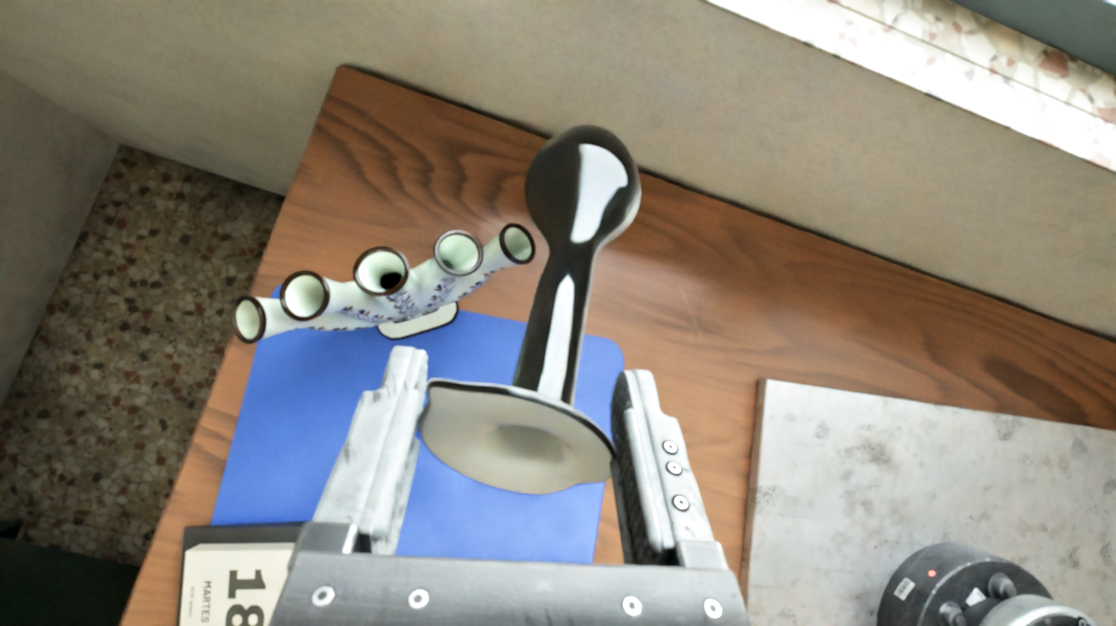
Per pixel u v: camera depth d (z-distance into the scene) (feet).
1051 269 1.658
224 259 3.730
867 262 1.837
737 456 1.674
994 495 1.760
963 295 1.894
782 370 1.735
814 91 1.169
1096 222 1.348
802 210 1.746
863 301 1.817
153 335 3.598
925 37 0.959
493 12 1.215
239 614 1.292
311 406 1.461
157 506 3.494
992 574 1.557
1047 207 1.345
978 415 1.782
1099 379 1.963
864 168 1.406
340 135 1.558
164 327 3.615
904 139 1.243
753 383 1.711
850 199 1.587
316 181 1.532
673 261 1.706
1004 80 0.982
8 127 2.891
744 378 1.707
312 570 0.329
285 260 1.494
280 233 1.499
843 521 1.652
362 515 0.400
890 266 1.852
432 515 1.488
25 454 3.393
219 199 3.766
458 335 1.554
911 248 1.792
